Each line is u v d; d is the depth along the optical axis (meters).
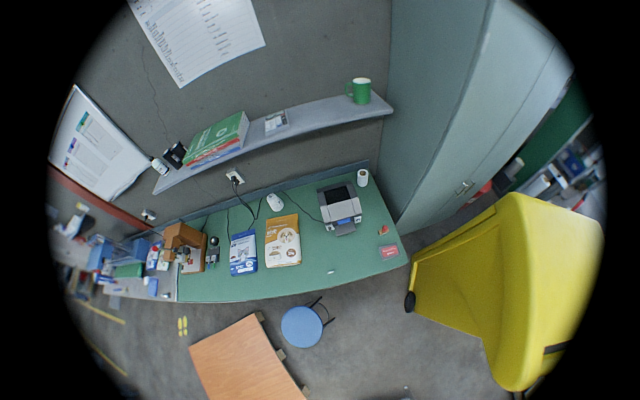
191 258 0.896
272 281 0.822
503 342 0.218
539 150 0.884
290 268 0.849
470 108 0.332
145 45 0.225
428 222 1.400
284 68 0.520
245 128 0.613
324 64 0.539
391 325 1.176
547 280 0.187
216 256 0.919
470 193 1.029
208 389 0.806
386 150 0.946
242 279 0.844
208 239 1.023
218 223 1.083
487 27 0.134
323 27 0.407
